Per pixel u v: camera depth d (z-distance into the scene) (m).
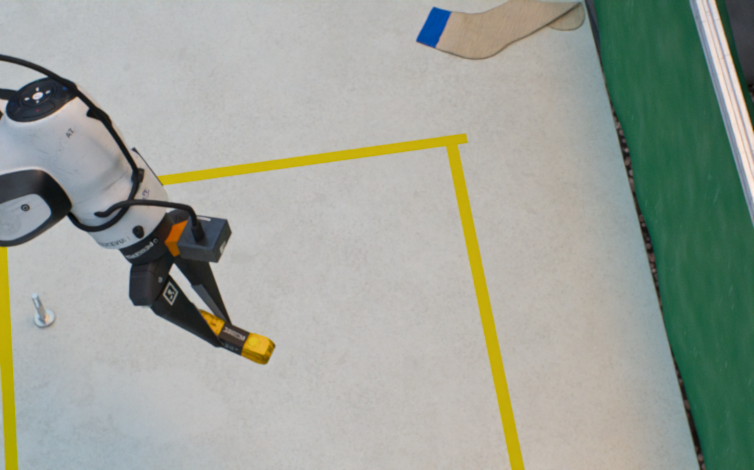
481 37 2.448
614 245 2.276
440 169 2.346
